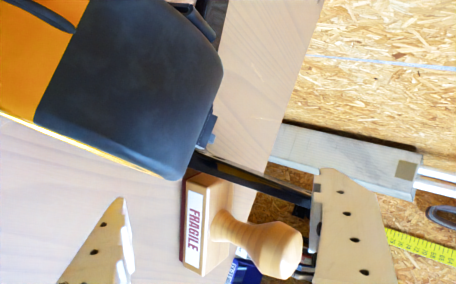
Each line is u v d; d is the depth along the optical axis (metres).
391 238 1.350
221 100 0.254
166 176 0.117
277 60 0.308
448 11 0.472
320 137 1.108
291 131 1.155
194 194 0.230
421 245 1.304
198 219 0.232
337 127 1.091
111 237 0.094
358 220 0.095
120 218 0.101
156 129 0.105
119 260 0.087
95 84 0.094
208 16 0.210
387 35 0.567
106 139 0.096
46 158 0.158
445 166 1.079
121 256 0.088
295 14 0.316
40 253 0.166
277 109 0.329
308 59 0.737
